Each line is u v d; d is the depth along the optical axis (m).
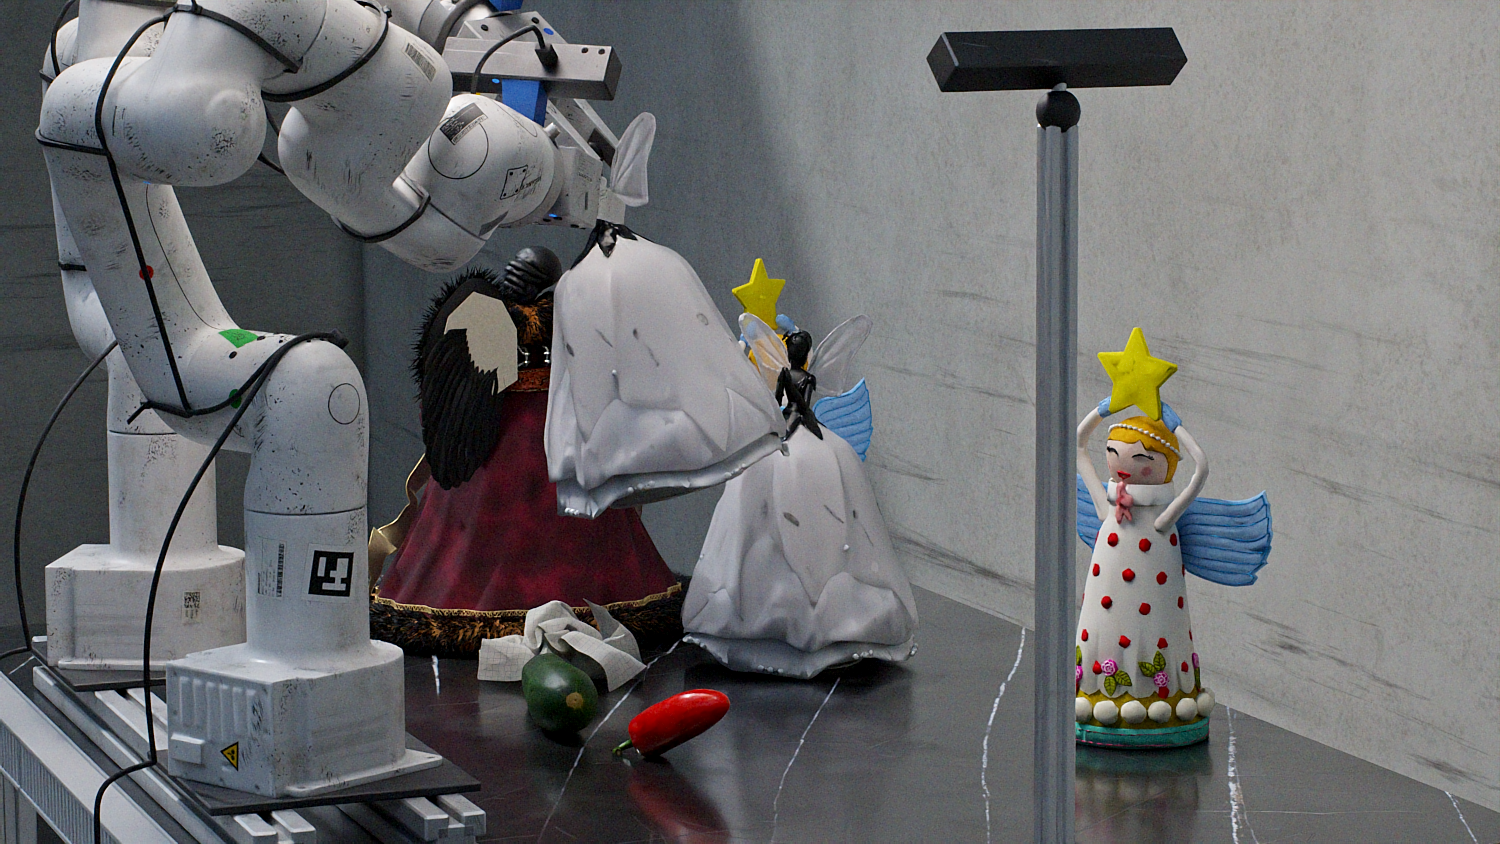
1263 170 3.120
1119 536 2.723
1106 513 2.754
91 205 2.416
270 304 5.994
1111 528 2.728
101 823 2.525
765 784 2.611
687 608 3.034
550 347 3.149
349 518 2.420
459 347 3.092
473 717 2.837
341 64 2.386
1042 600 2.338
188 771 2.429
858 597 2.980
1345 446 3.012
